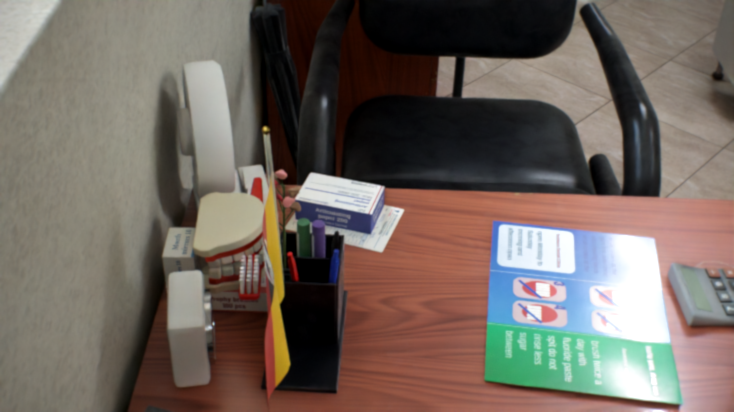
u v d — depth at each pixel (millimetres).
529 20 1976
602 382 1112
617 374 1124
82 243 923
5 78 723
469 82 3199
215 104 1195
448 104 2033
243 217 1170
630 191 1691
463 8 1963
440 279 1261
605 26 1961
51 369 843
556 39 2004
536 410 1083
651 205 1411
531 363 1135
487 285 1254
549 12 1969
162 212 1281
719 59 3179
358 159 1871
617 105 1772
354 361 1136
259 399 1083
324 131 1687
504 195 1420
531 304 1226
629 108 1727
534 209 1394
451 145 1903
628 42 3478
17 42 769
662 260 1308
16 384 758
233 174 1230
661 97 3157
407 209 1384
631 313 1217
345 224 1332
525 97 3129
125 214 1084
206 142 1192
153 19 1191
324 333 1139
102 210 989
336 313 1118
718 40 3194
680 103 3128
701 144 2928
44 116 803
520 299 1233
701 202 1421
